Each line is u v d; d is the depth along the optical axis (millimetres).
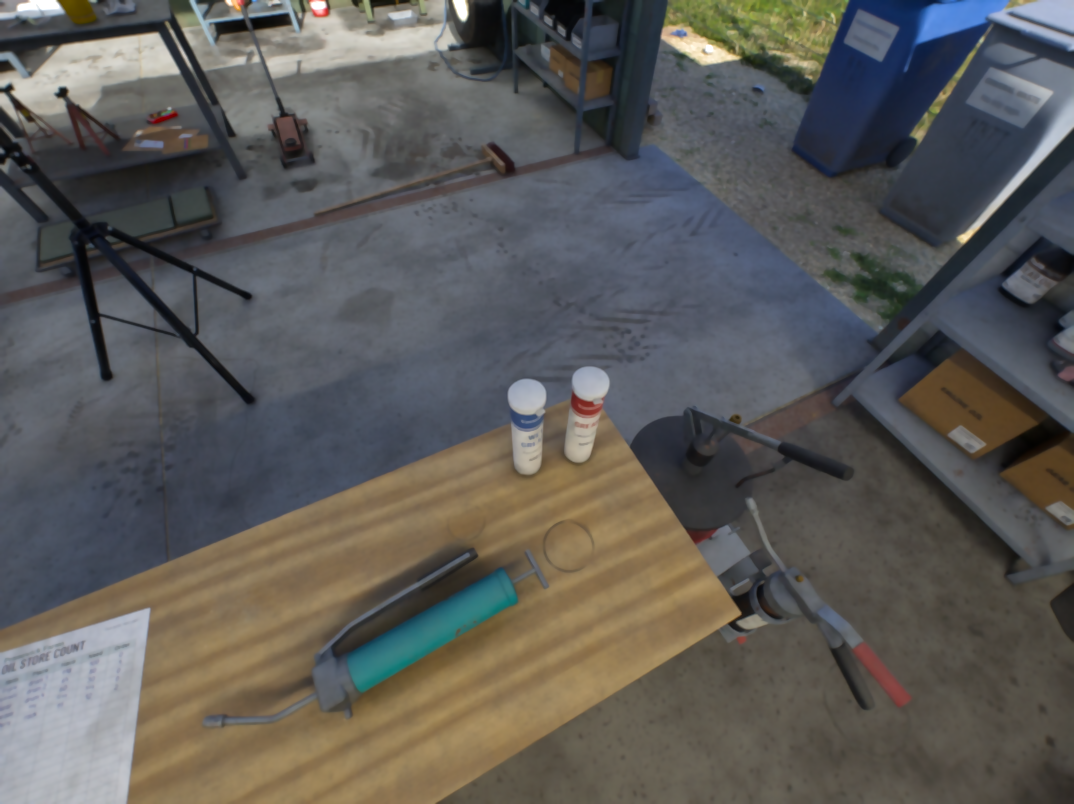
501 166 3026
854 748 1399
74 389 2051
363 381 2113
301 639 711
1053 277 1520
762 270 2608
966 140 2413
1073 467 1561
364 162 3124
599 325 2343
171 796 606
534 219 2819
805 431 2022
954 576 1691
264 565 771
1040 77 2093
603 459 896
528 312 2381
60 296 2364
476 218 2811
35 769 618
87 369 2113
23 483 1802
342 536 801
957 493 1746
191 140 2821
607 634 726
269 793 610
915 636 1576
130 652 696
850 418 2065
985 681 1506
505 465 884
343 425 1982
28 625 713
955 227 2633
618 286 2506
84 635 707
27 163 1389
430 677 688
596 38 2764
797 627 1582
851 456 1958
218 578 758
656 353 2249
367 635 717
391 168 3091
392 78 3839
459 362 2188
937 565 1711
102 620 719
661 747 1389
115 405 2010
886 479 1902
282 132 3070
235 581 756
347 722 655
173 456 1882
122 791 607
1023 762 1390
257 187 2934
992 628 1596
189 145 2789
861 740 1410
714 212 2904
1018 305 1630
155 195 2861
